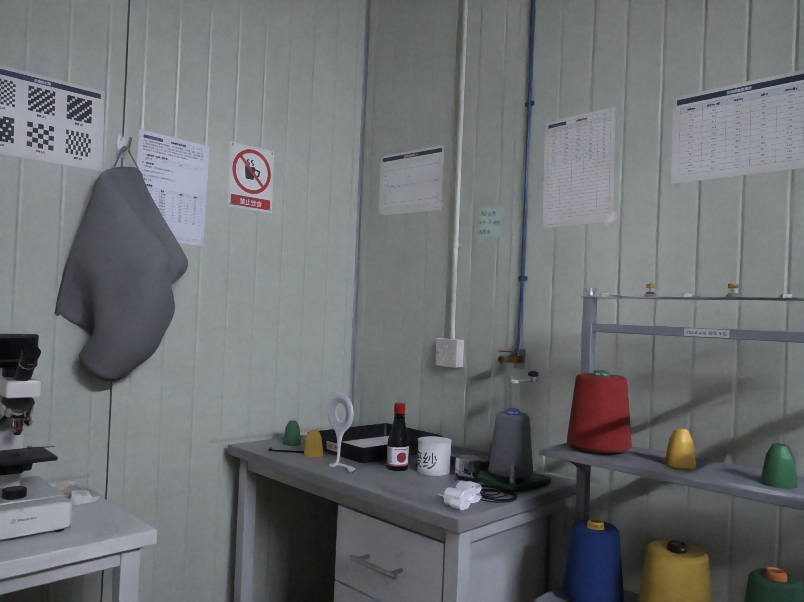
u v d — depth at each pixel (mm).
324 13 2217
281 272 2115
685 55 1545
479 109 1979
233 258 1987
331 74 2244
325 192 2237
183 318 1875
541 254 1805
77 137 1658
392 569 1484
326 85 2230
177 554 1878
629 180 1632
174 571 1872
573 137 1746
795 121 1376
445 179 2065
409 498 1450
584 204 1716
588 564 1329
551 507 1610
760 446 1400
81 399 1680
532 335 1816
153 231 1690
